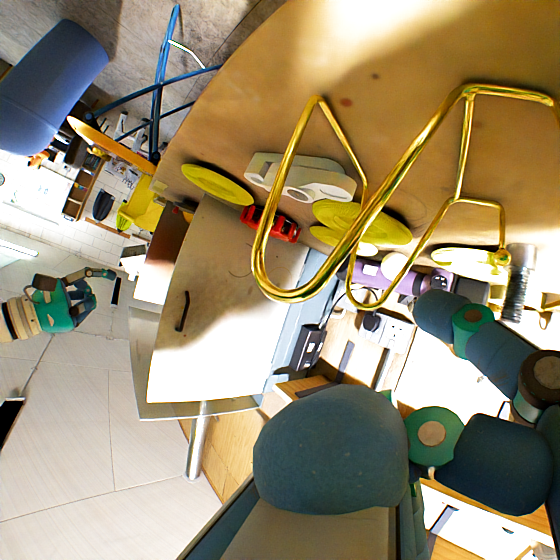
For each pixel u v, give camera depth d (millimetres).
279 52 63
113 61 817
